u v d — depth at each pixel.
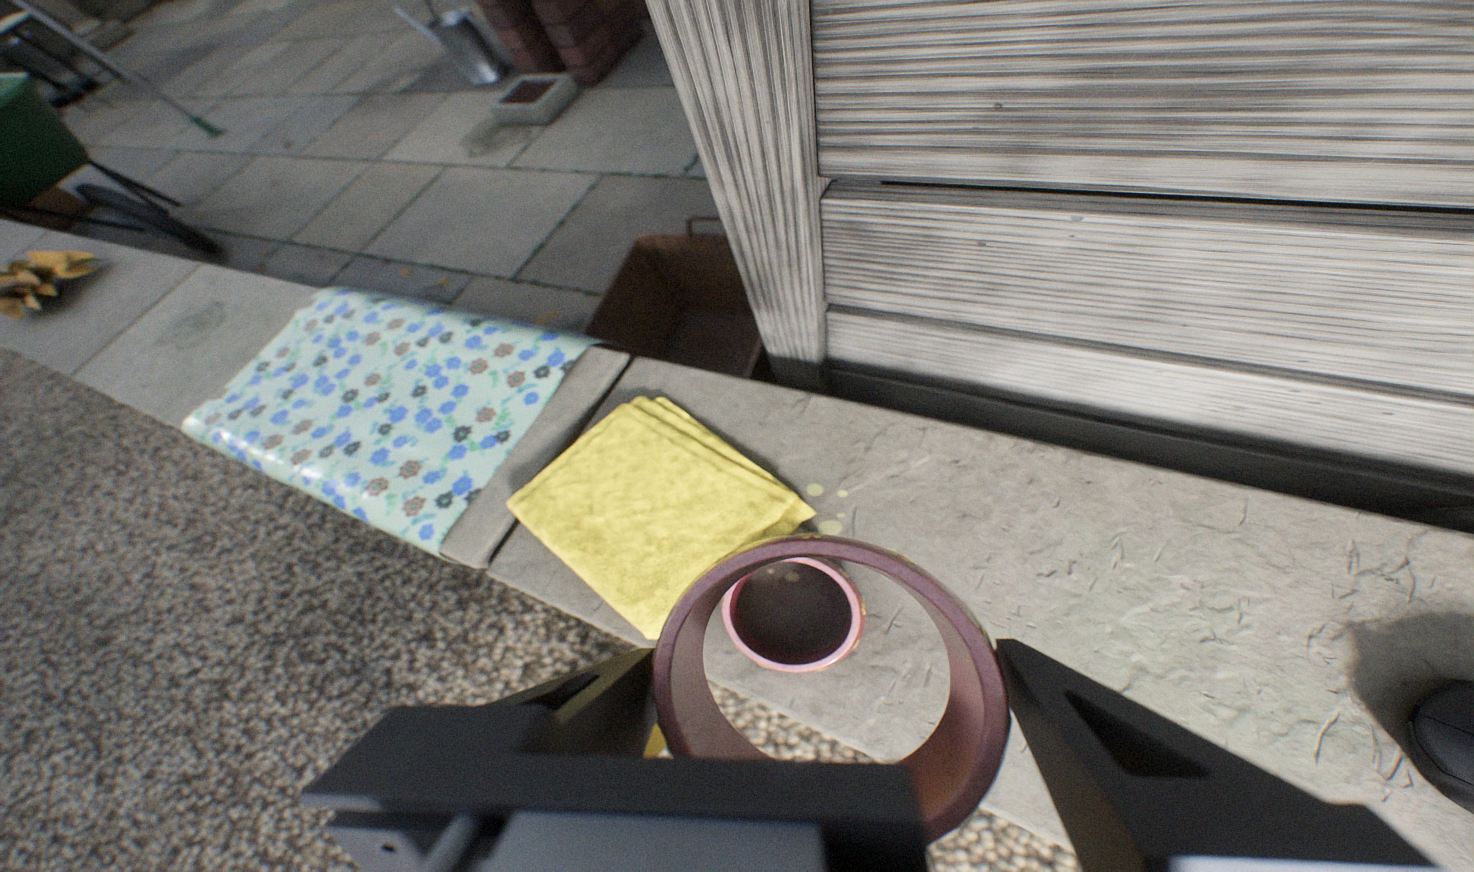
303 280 1.541
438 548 0.331
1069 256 0.200
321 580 0.870
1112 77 0.132
